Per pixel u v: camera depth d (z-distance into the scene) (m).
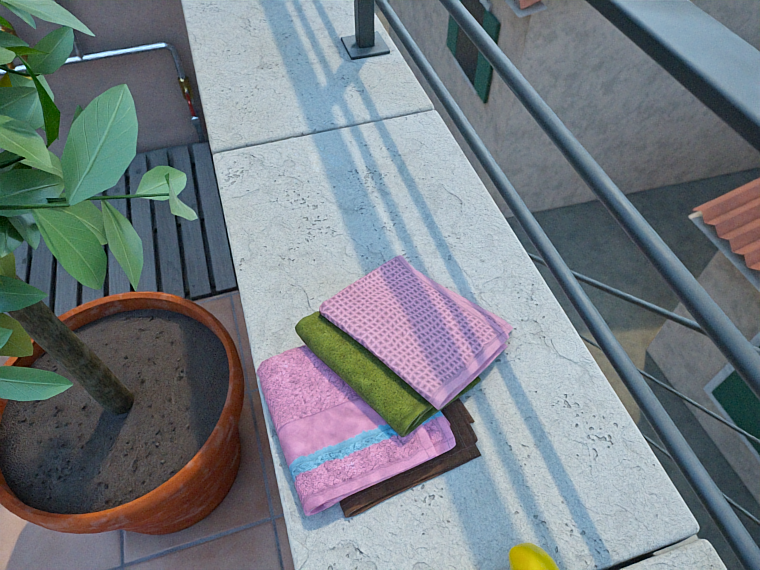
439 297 0.554
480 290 0.585
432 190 0.680
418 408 0.456
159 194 0.415
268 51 0.879
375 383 0.468
